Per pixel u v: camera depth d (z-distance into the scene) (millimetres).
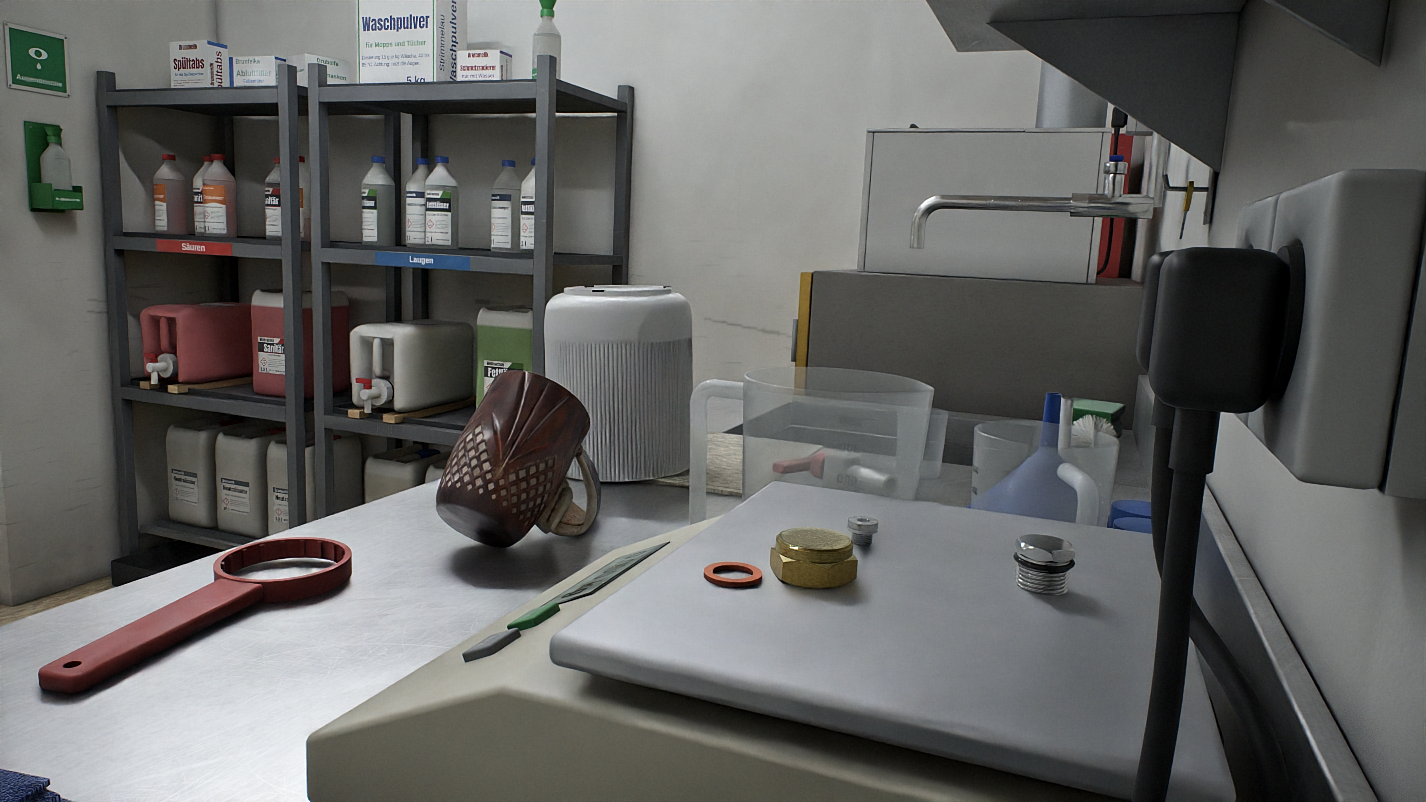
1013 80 2251
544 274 2283
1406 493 197
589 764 314
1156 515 309
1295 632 396
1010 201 1144
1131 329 1334
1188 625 242
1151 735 241
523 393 699
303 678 486
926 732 274
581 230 2737
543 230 2268
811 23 2413
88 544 2917
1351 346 198
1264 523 479
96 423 2903
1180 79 777
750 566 389
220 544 2876
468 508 657
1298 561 404
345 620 560
